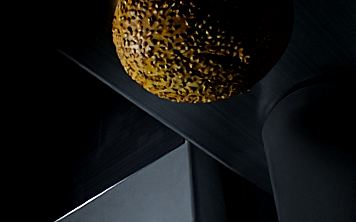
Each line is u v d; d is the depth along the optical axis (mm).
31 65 1280
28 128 1099
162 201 683
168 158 720
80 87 1026
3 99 1293
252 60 217
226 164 323
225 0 202
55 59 1192
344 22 248
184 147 707
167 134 747
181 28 205
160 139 753
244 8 204
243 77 224
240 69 220
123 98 887
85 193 819
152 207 691
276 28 215
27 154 1038
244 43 210
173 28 205
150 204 697
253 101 283
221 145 309
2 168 88
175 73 218
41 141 1024
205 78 221
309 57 262
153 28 209
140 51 216
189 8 202
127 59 225
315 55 262
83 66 263
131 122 831
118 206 744
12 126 94
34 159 1005
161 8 205
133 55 220
